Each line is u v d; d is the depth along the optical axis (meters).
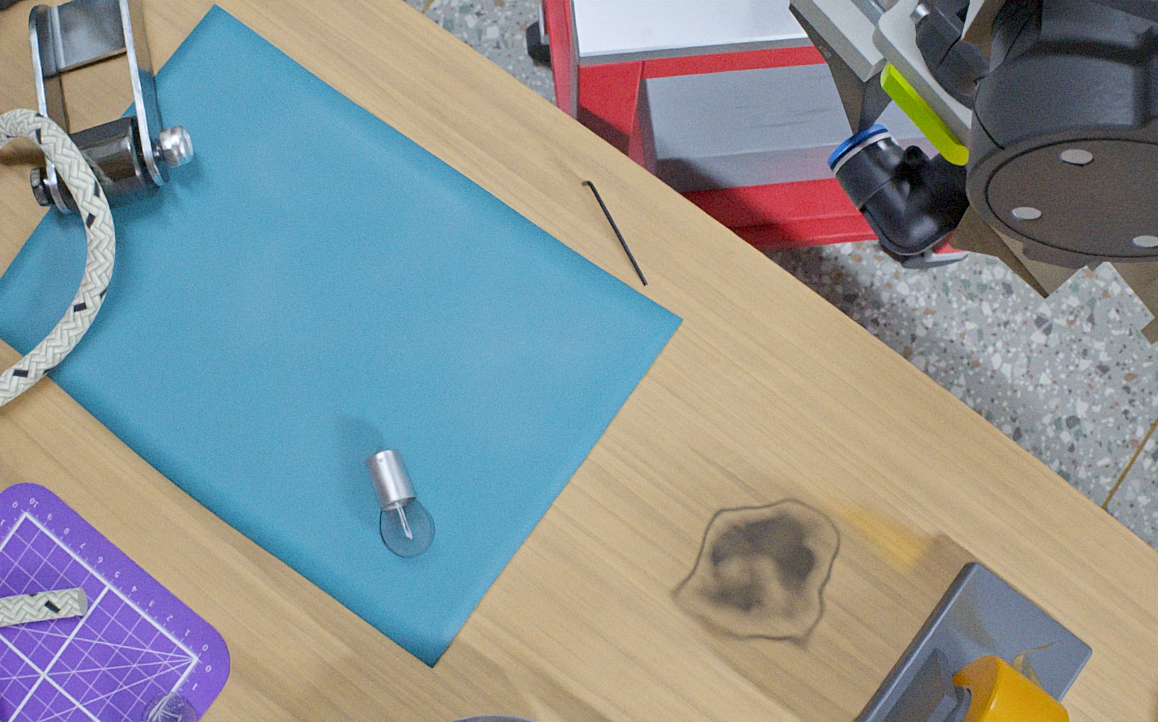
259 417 0.544
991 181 0.255
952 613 0.522
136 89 0.534
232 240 0.555
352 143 0.562
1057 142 0.234
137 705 0.526
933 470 0.545
